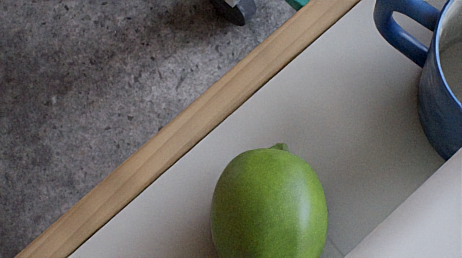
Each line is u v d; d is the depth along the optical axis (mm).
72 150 1632
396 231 400
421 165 738
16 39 1674
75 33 1677
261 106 748
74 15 1684
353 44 759
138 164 737
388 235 400
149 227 727
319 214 680
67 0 1690
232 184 679
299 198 672
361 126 744
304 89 751
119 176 735
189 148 742
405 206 408
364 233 727
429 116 715
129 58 1667
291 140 742
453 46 752
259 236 667
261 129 744
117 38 1675
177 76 1660
